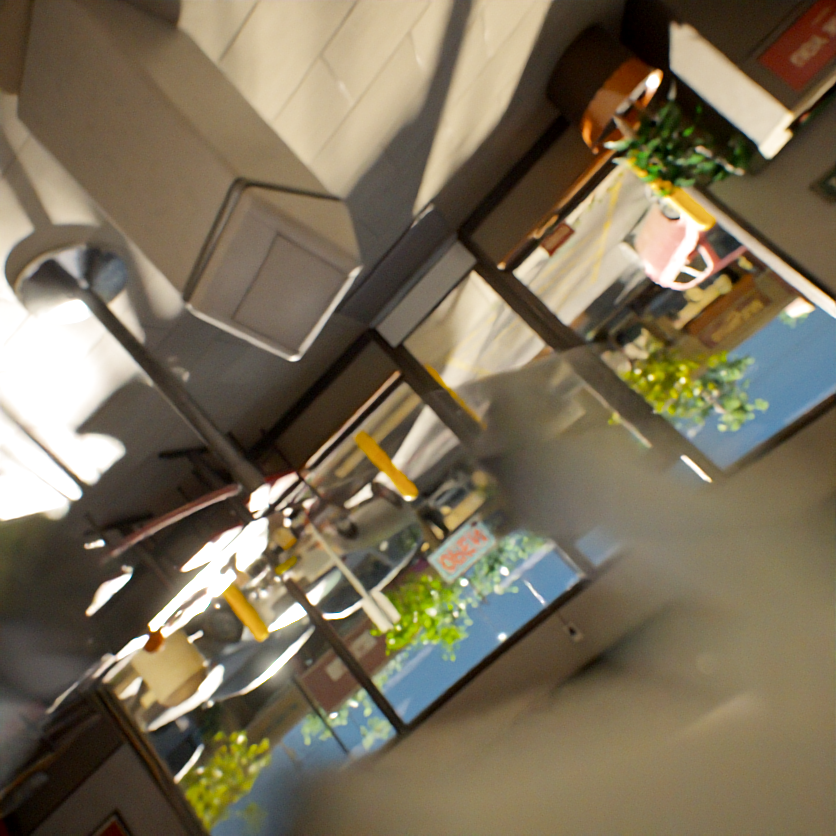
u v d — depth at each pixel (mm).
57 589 70
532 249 3870
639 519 62
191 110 1279
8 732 72
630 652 3549
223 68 1752
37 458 2633
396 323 4221
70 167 1429
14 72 1418
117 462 3158
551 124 3779
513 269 3909
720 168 3182
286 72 1919
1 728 71
